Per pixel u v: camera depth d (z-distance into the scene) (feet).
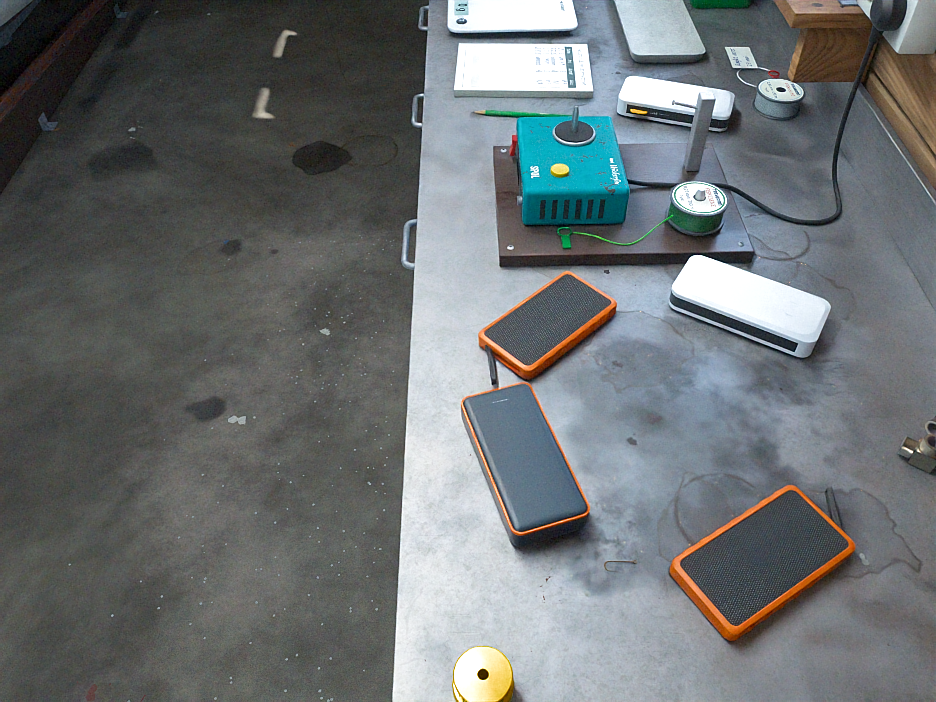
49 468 5.916
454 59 4.170
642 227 3.105
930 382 2.624
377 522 5.567
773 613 2.095
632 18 4.445
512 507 2.211
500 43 4.283
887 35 2.844
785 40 4.145
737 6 4.526
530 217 3.082
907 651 2.016
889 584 2.142
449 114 3.800
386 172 8.417
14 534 5.537
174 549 5.445
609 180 3.032
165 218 7.953
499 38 4.323
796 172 3.439
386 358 6.616
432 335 2.809
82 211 8.062
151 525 5.575
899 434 2.482
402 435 6.076
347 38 10.522
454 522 2.300
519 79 3.938
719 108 3.613
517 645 2.051
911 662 1.996
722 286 2.808
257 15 11.057
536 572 2.189
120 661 4.917
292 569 5.332
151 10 11.257
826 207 3.270
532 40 4.301
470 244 3.142
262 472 5.866
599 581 2.168
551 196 3.008
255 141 8.872
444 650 2.045
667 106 3.642
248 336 6.815
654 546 2.236
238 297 7.148
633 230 3.093
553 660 2.023
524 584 2.166
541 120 3.328
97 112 9.377
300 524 5.565
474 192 3.374
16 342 6.815
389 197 8.118
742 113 3.770
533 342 2.704
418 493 2.369
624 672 1.998
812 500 2.327
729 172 3.445
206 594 5.217
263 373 6.526
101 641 5.005
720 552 2.158
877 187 3.240
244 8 11.222
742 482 2.374
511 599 2.137
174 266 7.453
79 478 5.852
